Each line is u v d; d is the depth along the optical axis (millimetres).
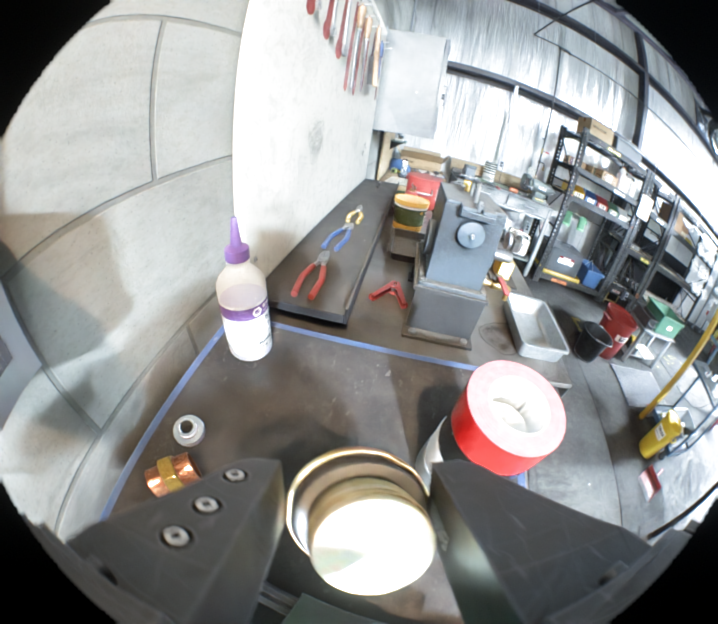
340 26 455
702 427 1125
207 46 190
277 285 542
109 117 129
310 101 498
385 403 338
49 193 100
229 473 68
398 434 304
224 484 62
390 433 305
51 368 130
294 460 263
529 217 3335
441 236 471
